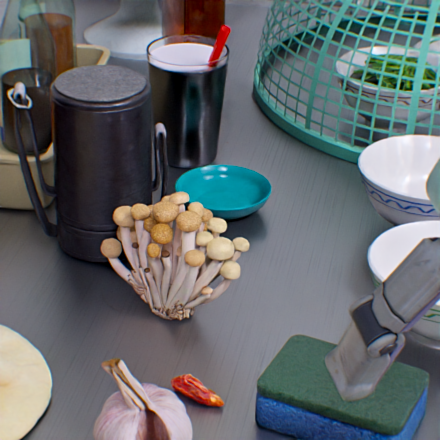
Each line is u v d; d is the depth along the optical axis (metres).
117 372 0.695
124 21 1.306
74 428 0.746
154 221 0.832
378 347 0.365
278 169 1.066
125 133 0.867
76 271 0.907
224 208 0.989
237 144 1.108
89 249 0.908
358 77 1.120
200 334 0.839
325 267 0.922
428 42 1.032
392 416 0.714
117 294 0.880
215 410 0.765
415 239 0.871
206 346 0.826
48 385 0.773
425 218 0.919
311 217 0.991
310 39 1.352
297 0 1.462
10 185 0.973
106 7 1.426
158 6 1.318
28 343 0.812
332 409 0.719
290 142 1.115
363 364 0.379
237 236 0.960
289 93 1.216
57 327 0.841
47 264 0.914
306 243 0.953
